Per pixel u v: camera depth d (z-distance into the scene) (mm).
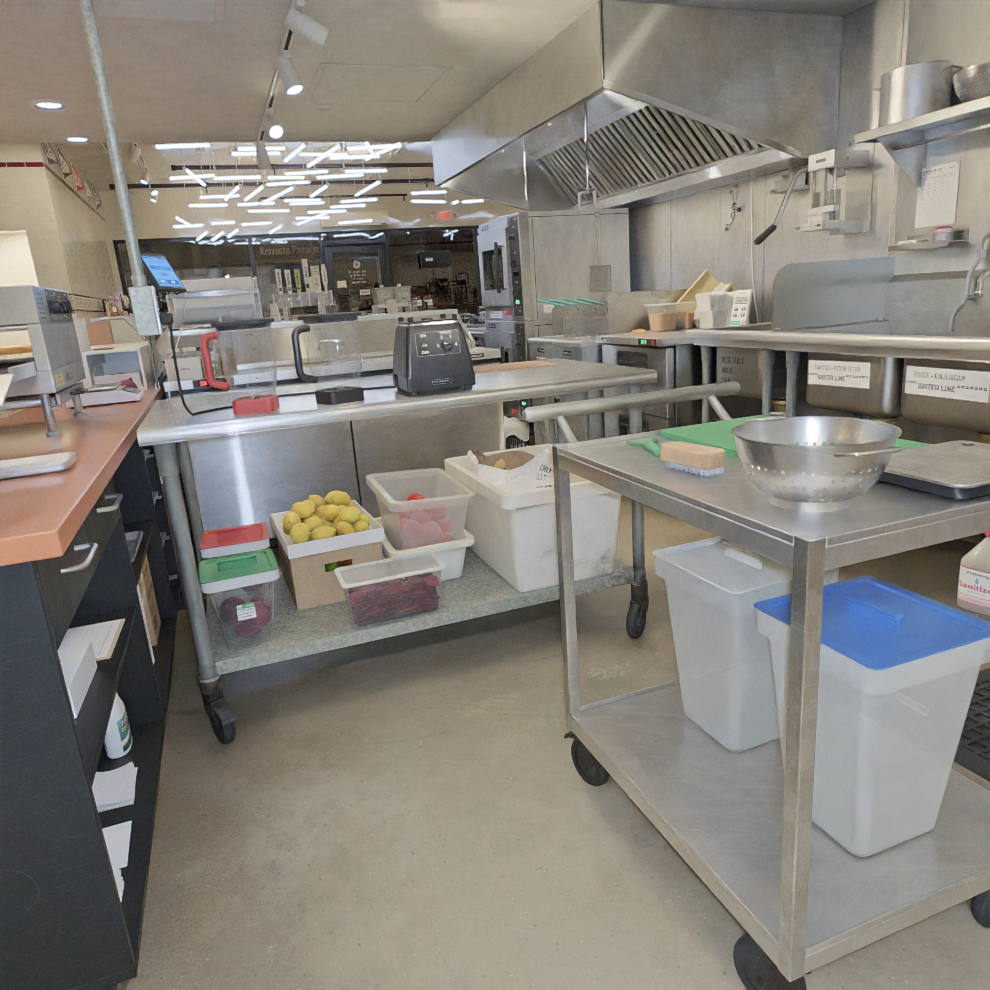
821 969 1284
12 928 1160
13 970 1175
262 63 3430
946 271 3100
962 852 1270
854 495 1036
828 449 983
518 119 3854
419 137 5207
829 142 3494
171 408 2249
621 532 3656
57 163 7285
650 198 4735
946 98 2854
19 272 8543
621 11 3006
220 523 3332
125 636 1748
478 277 12550
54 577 1159
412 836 1678
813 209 3425
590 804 1739
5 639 1063
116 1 2633
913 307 3211
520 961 1343
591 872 1536
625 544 3481
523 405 5242
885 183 3304
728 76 3236
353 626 2244
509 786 1824
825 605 1346
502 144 4098
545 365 2697
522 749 1969
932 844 1293
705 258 4567
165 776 1967
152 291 1785
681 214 4723
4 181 6529
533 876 1537
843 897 1197
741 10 3188
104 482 1464
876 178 3343
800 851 1036
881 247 3376
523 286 4934
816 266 3158
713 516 1092
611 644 2513
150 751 1873
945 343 2358
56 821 1146
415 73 3736
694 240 4641
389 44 3304
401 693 2298
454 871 1566
